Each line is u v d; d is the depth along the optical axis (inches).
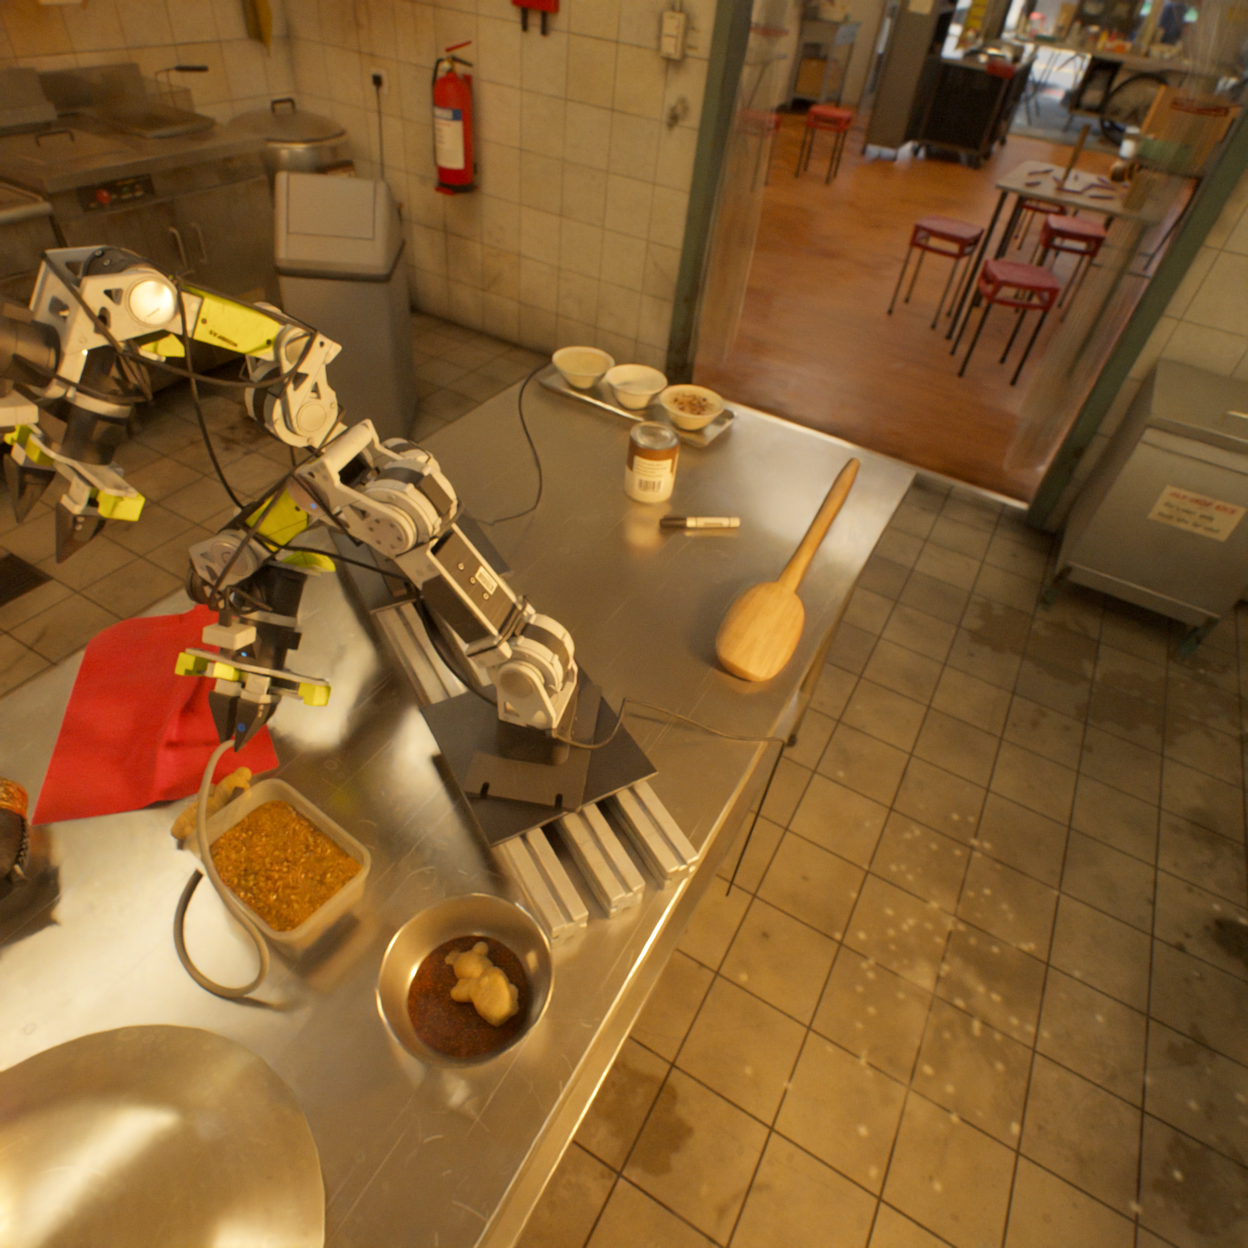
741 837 72.60
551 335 139.17
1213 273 89.35
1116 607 103.21
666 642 43.92
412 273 146.95
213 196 106.70
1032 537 113.44
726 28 99.24
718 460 58.67
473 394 128.94
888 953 65.76
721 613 46.14
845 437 130.01
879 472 59.56
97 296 25.41
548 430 59.56
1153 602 94.90
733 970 63.50
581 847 32.34
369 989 29.04
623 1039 51.55
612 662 42.41
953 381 150.02
